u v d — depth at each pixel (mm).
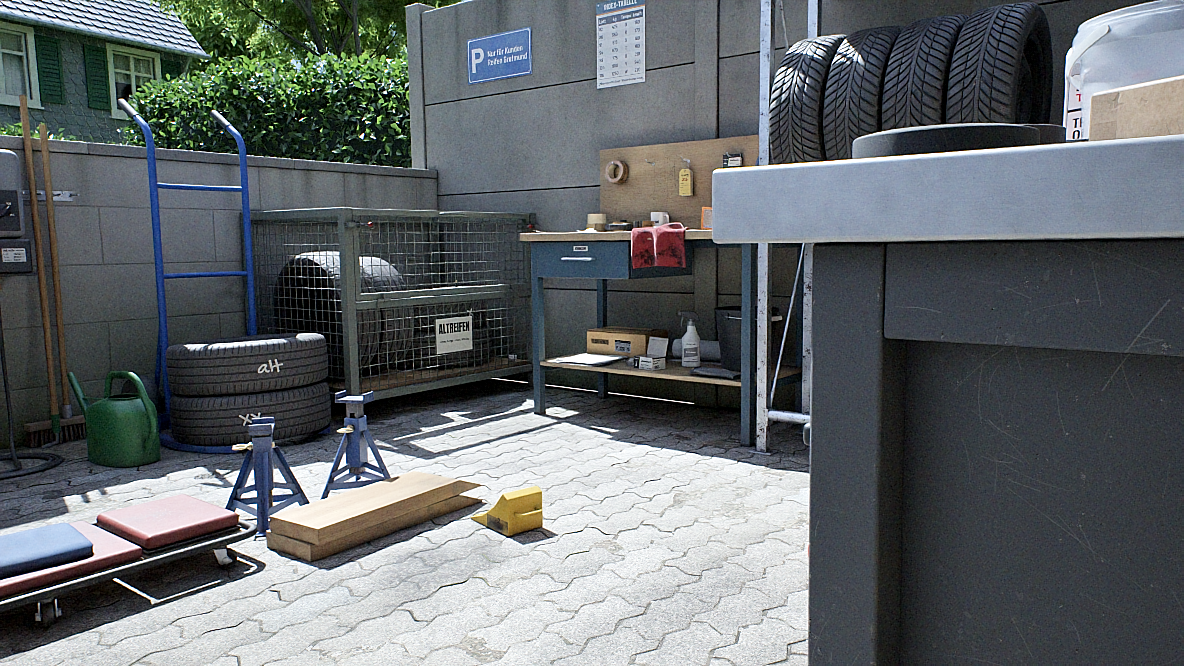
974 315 415
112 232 3781
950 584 474
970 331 417
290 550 2251
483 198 4979
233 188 3859
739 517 2513
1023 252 399
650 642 1739
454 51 5013
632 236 3536
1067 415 430
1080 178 356
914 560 485
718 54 3956
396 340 3994
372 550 2281
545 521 2501
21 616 1921
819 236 428
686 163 4022
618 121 4338
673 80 4117
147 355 3927
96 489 2901
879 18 3495
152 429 3147
